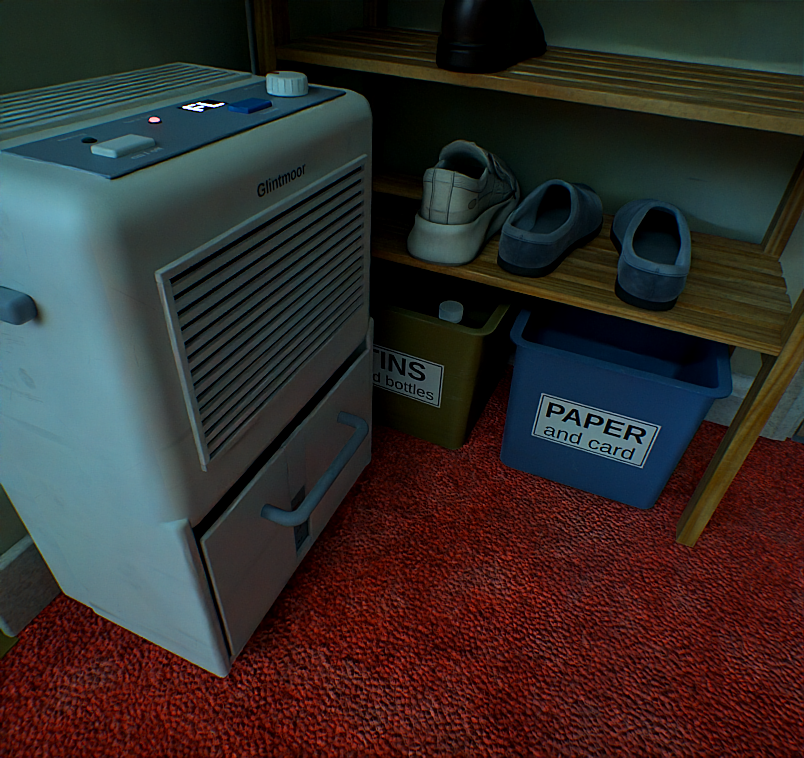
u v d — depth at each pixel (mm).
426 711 553
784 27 639
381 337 768
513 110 799
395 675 579
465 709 557
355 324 585
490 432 878
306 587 651
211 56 631
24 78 455
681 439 678
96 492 412
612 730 549
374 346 783
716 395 618
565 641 617
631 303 586
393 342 764
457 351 726
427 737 535
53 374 342
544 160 820
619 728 551
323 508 645
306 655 590
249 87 460
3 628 574
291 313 450
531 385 716
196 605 458
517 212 654
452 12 495
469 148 643
